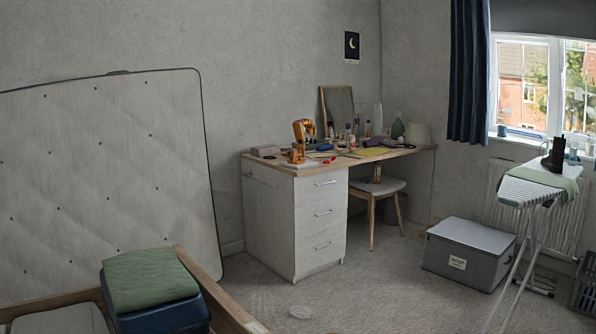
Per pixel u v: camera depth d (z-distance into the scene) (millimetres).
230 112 2489
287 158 2434
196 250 2165
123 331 1117
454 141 2642
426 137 2861
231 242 2718
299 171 2106
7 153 1431
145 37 2001
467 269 2154
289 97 2759
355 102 3194
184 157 2069
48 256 1606
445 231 2358
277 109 2718
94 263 1775
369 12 3075
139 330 1144
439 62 2783
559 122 2198
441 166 2976
